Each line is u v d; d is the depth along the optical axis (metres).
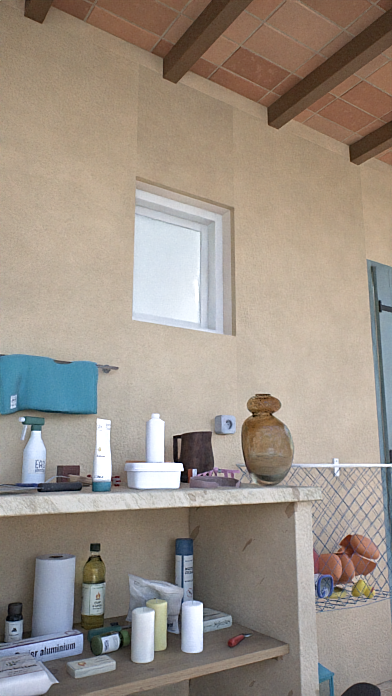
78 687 1.237
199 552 1.953
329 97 2.608
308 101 2.491
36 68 2.012
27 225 1.885
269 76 2.469
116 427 1.937
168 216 2.422
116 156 2.141
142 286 2.291
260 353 2.380
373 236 2.993
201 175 2.371
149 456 1.583
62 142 2.018
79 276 1.961
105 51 2.201
